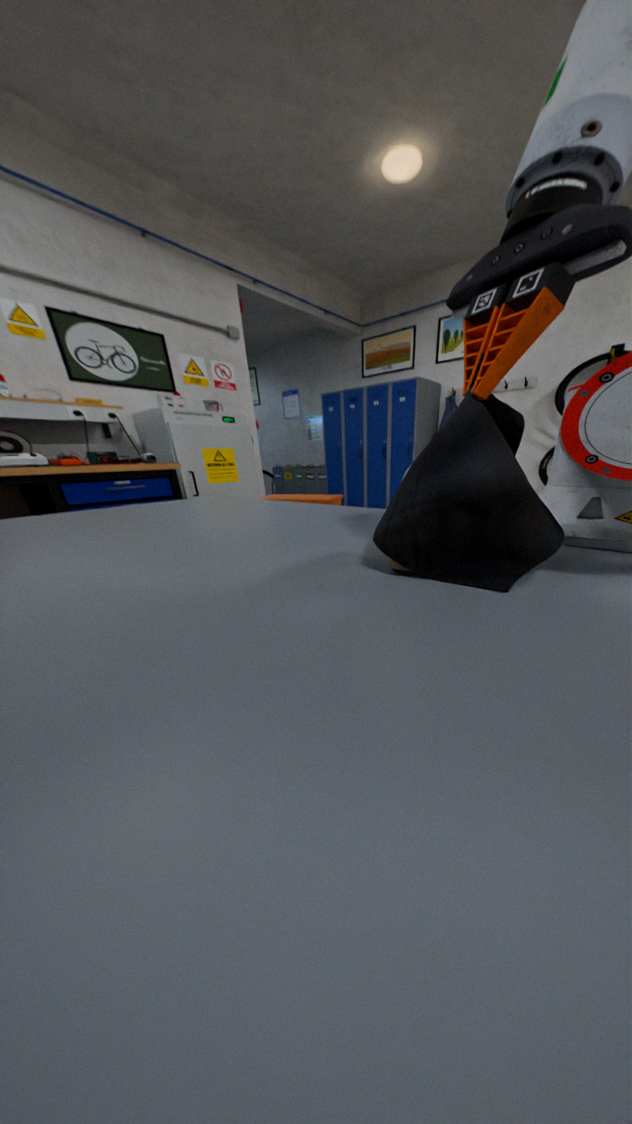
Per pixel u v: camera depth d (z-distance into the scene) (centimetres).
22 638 21.8
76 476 158.0
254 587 29.5
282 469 480.5
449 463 29.0
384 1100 5.9
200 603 26.5
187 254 231.1
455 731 13.7
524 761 12.3
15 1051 6.5
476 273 28.6
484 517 28.6
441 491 29.2
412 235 258.6
